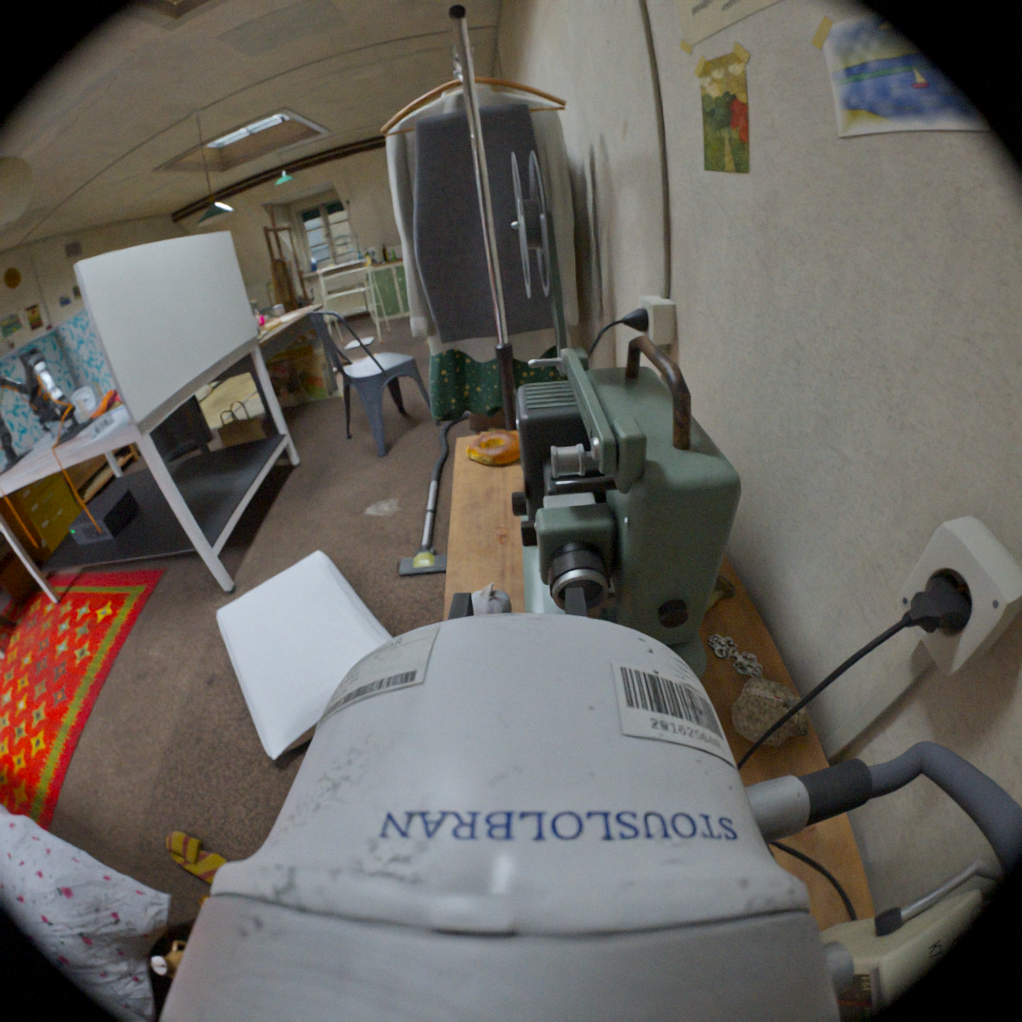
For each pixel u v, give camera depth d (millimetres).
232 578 1689
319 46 1293
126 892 474
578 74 652
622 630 70
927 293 158
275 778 981
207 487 1917
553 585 316
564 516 337
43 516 1810
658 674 59
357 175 4133
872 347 228
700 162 379
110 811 809
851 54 103
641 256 666
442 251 856
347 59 1559
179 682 1252
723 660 401
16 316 1852
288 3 785
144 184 2286
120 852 704
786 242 291
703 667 359
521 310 919
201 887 685
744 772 303
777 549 414
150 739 1053
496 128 672
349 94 2166
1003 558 124
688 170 414
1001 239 82
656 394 376
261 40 1017
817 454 326
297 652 1176
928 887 118
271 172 3699
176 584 1694
